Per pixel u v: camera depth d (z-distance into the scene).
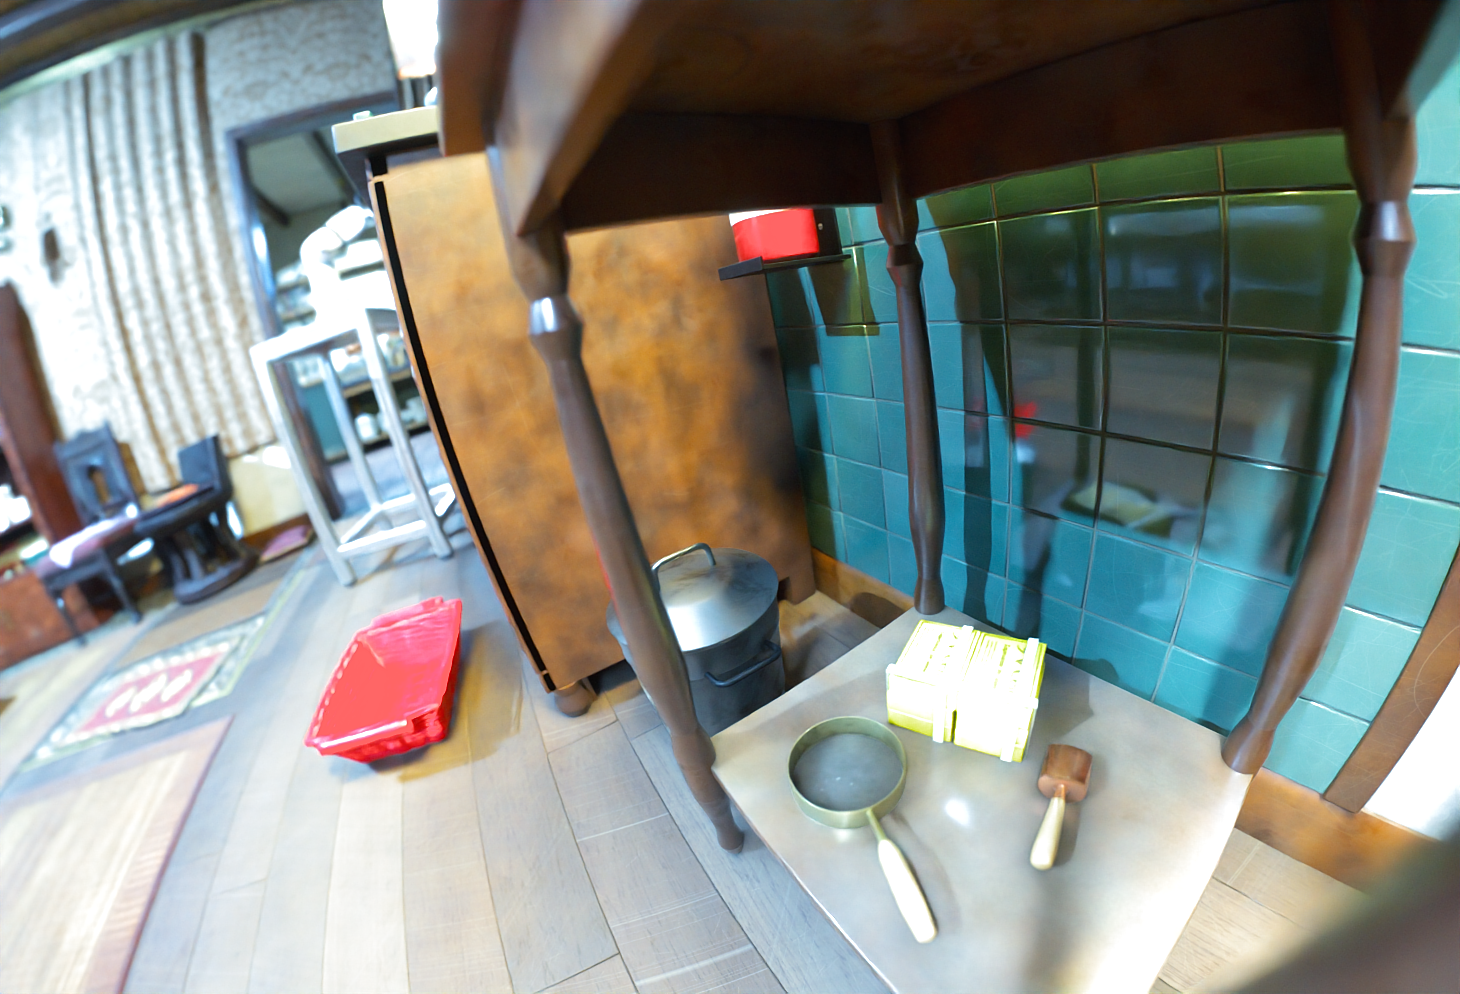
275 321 1.825
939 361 0.536
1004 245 0.415
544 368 0.604
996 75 0.280
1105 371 0.375
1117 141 0.240
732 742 0.436
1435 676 0.158
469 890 0.437
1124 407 0.367
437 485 2.382
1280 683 0.221
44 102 0.759
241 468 1.820
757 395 0.783
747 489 0.808
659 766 0.614
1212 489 0.315
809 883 0.291
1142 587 0.392
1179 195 0.268
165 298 1.439
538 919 0.406
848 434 0.723
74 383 1.208
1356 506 0.170
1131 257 0.319
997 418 0.494
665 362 0.691
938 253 0.483
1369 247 0.134
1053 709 0.381
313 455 2.018
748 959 0.355
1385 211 0.120
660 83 0.248
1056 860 0.256
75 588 1.152
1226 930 0.235
